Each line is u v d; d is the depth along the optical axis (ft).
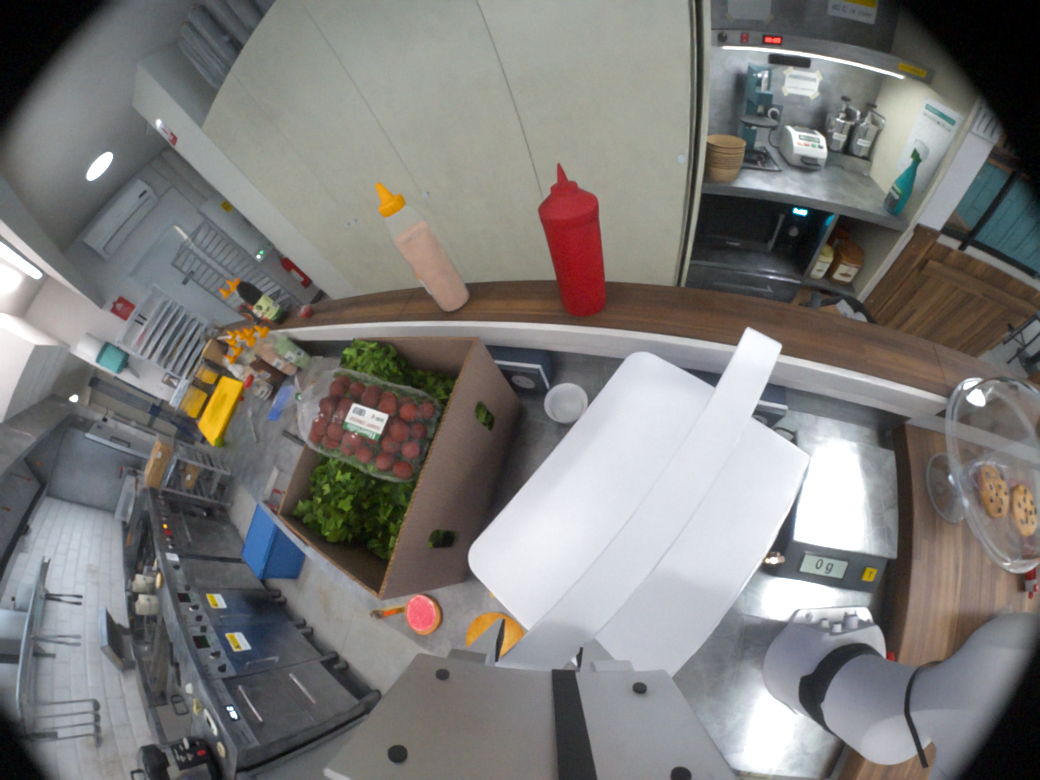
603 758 0.170
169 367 5.721
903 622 0.537
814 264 2.551
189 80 1.789
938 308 1.502
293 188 4.002
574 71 1.759
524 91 2.092
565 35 1.433
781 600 0.988
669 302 1.332
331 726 2.760
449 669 0.323
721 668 0.970
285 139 2.955
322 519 1.334
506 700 0.266
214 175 3.627
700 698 0.939
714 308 1.227
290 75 1.937
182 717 1.821
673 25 1.046
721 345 1.149
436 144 2.957
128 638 2.654
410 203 4.061
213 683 2.129
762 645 0.935
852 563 0.804
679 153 2.186
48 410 2.707
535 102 2.188
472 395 1.377
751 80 1.533
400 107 2.475
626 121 2.095
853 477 0.902
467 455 1.428
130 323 4.913
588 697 0.266
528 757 0.179
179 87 1.729
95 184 2.202
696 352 1.232
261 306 2.854
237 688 2.339
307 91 2.202
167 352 6.168
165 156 3.998
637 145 2.303
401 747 0.175
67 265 1.532
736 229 2.967
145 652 2.695
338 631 4.746
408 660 4.110
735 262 3.170
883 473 0.823
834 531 0.867
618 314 1.410
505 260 4.813
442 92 2.244
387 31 1.537
